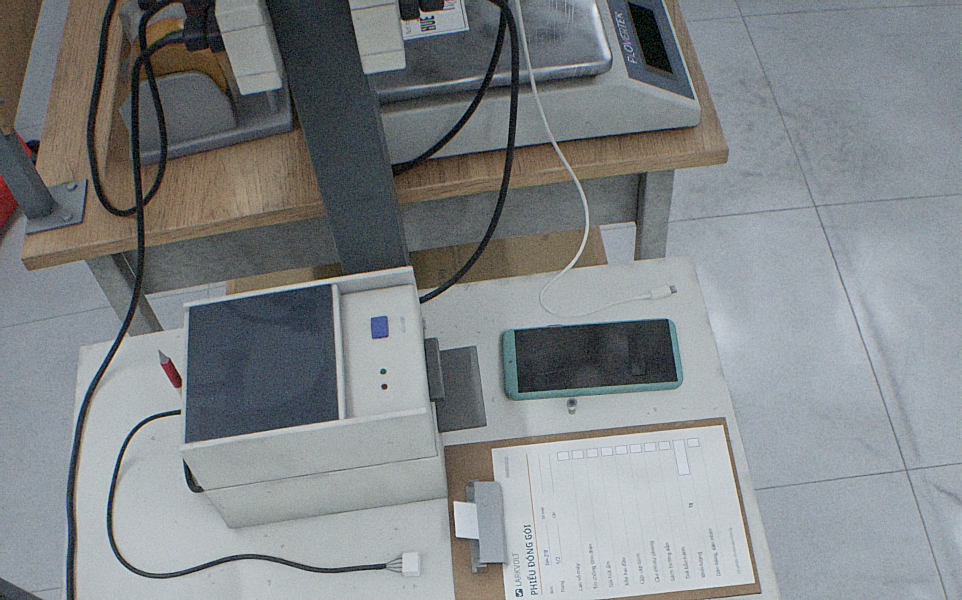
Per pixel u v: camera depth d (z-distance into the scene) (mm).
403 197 945
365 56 685
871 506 1664
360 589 832
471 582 826
